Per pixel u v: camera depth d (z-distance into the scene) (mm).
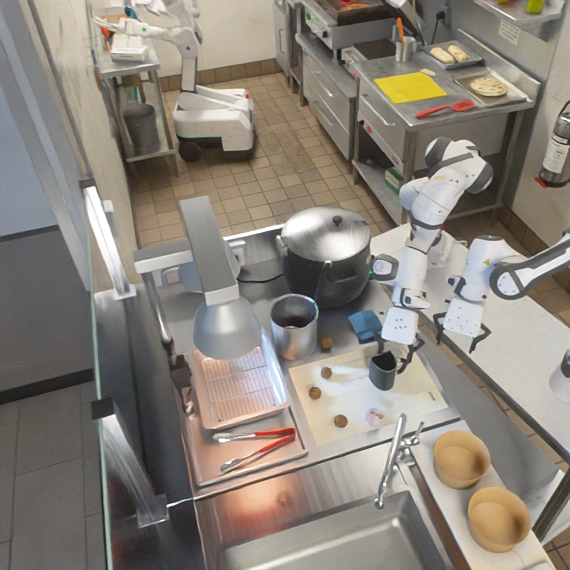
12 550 2359
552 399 1806
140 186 4286
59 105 1702
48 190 1787
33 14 1553
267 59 5525
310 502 1515
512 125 3412
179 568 1393
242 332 1277
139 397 1766
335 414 1707
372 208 3961
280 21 5027
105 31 4029
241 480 1568
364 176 3902
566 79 2899
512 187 3561
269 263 2217
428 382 1777
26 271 2411
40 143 1680
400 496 1542
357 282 1928
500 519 1452
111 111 4315
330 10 4229
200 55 5312
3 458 2670
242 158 4513
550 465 2262
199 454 1618
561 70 2918
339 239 1878
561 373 1782
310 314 1839
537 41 3033
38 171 1736
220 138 4330
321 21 4057
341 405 1730
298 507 1506
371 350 1879
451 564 1386
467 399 2502
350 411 1713
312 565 1555
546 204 3287
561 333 2000
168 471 1581
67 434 2749
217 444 1639
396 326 1730
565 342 1970
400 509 1593
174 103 5262
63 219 1871
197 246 1281
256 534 1459
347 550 1579
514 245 3610
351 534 1601
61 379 2899
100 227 1865
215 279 1199
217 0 5036
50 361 2798
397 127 3197
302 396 1759
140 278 3160
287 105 5135
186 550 1424
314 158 4464
